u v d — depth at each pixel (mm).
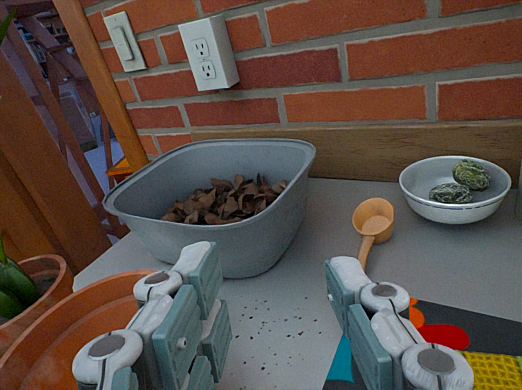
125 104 835
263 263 437
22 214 1482
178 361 85
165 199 603
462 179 453
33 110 1535
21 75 2155
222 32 583
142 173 578
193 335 100
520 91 441
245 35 584
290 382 316
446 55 459
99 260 565
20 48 1612
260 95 636
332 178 631
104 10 706
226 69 598
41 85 1697
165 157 620
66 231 1694
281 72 588
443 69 469
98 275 529
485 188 456
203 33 572
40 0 1674
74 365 74
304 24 527
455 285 367
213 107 704
